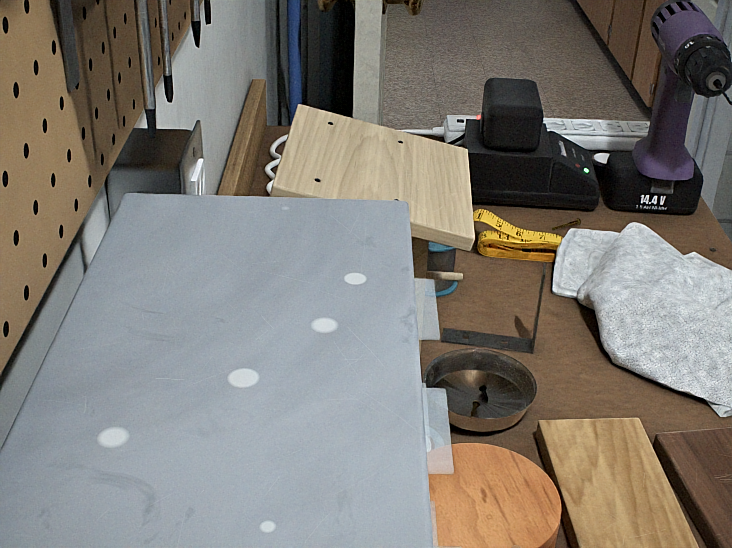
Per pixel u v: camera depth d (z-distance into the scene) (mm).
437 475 679
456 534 631
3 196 352
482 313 976
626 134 1316
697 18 1047
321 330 421
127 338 411
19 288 372
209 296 441
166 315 427
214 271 460
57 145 414
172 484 337
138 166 578
